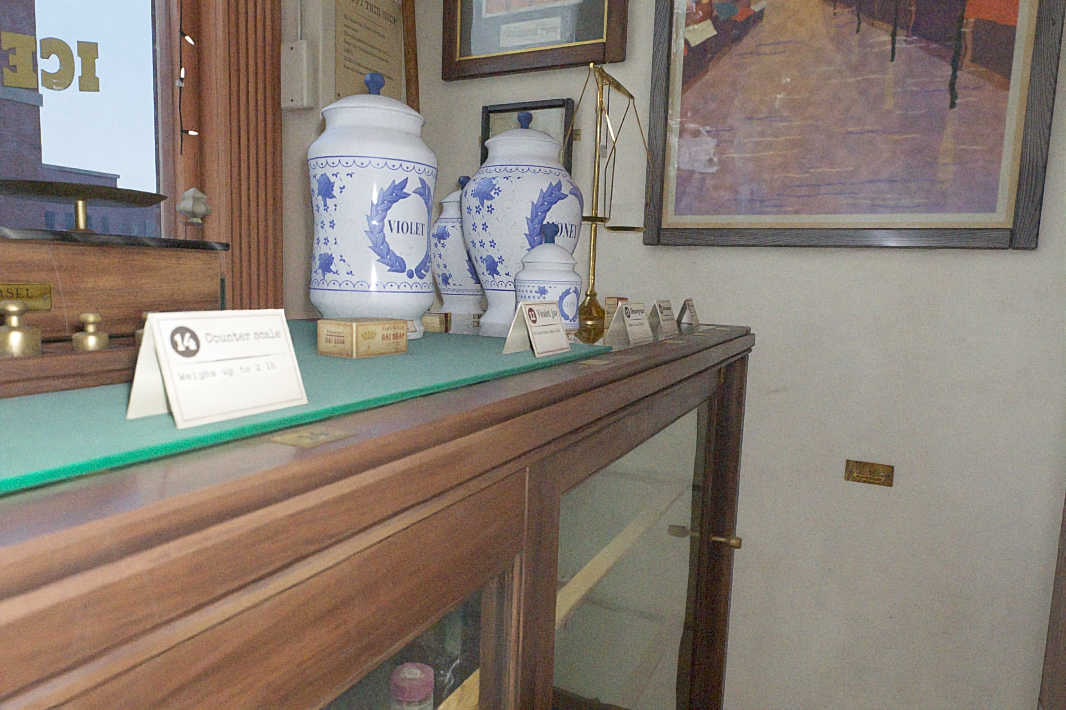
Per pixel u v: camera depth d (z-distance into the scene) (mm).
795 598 1340
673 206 1371
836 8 1211
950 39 1140
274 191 1435
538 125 1487
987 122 1127
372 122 709
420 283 746
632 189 1415
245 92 1347
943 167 1160
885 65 1185
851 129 1217
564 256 818
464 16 1545
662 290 1405
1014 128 1111
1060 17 1062
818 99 1236
